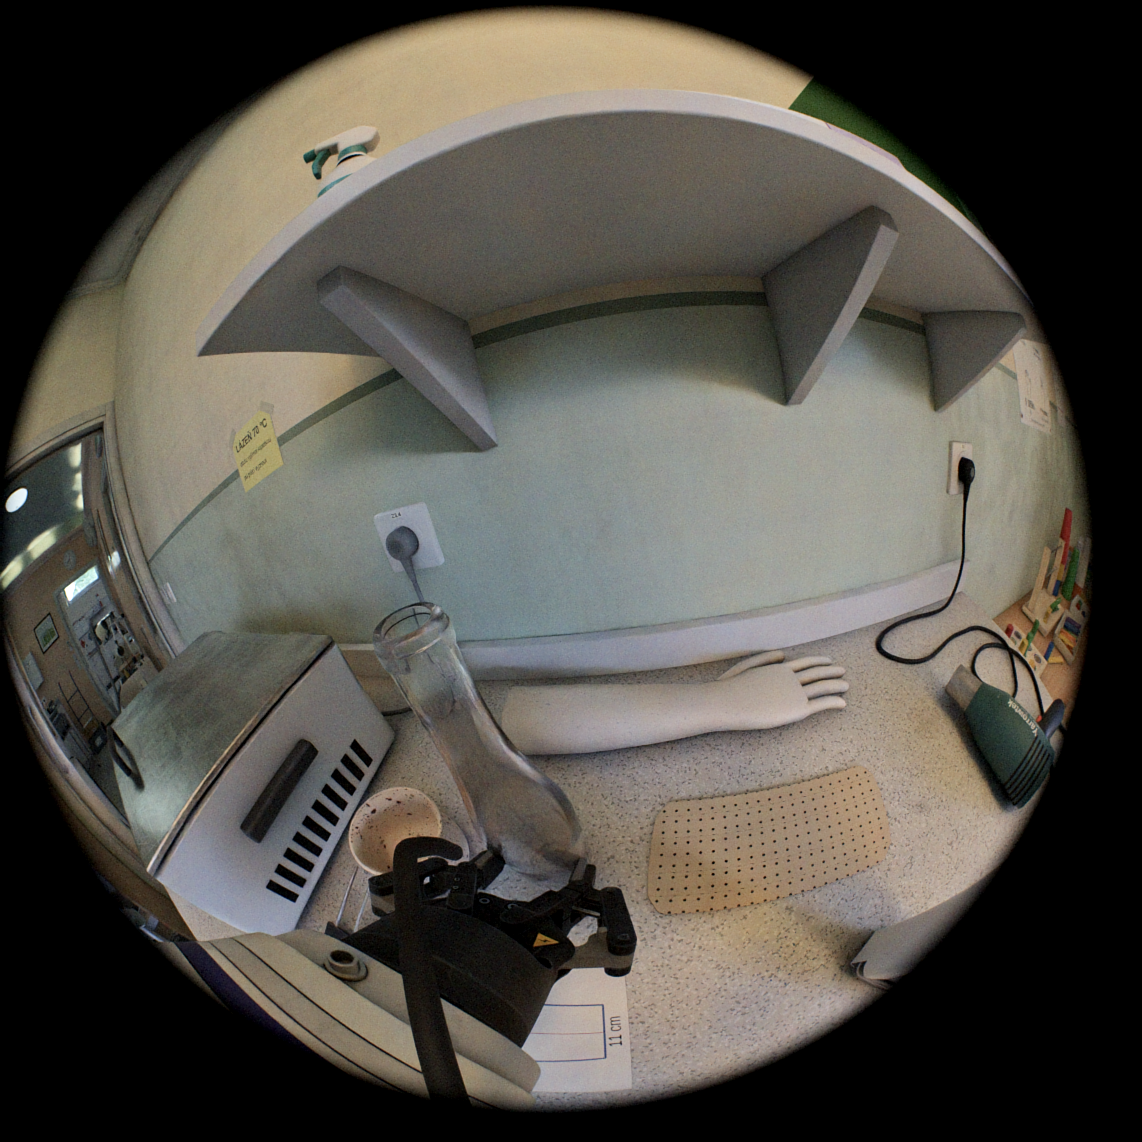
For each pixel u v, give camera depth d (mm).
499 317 281
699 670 382
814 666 296
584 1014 68
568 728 295
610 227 140
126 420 433
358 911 154
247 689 230
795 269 150
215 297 266
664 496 335
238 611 594
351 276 120
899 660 244
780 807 188
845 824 138
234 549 501
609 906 102
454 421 280
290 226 67
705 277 227
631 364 284
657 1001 67
